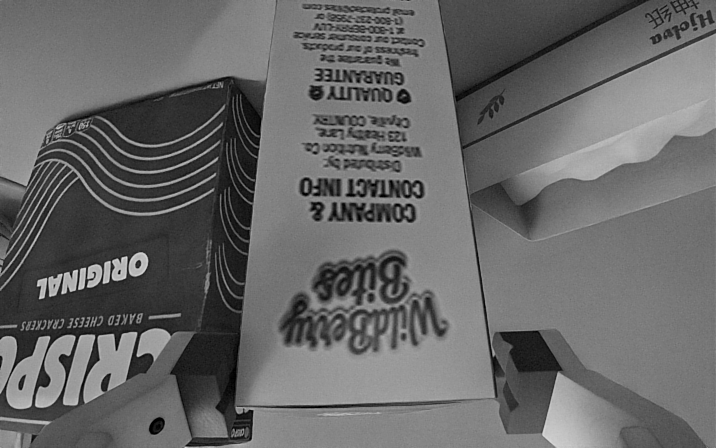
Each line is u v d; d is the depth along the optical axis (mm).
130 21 221
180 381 83
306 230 111
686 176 277
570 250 371
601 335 333
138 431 76
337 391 95
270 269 105
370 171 120
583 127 224
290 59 135
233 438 215
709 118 267
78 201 247
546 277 378
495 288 409
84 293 225
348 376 96
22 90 259
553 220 334
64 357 206
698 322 289
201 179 234
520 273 396
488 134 261
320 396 94
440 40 147
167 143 248
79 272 231
